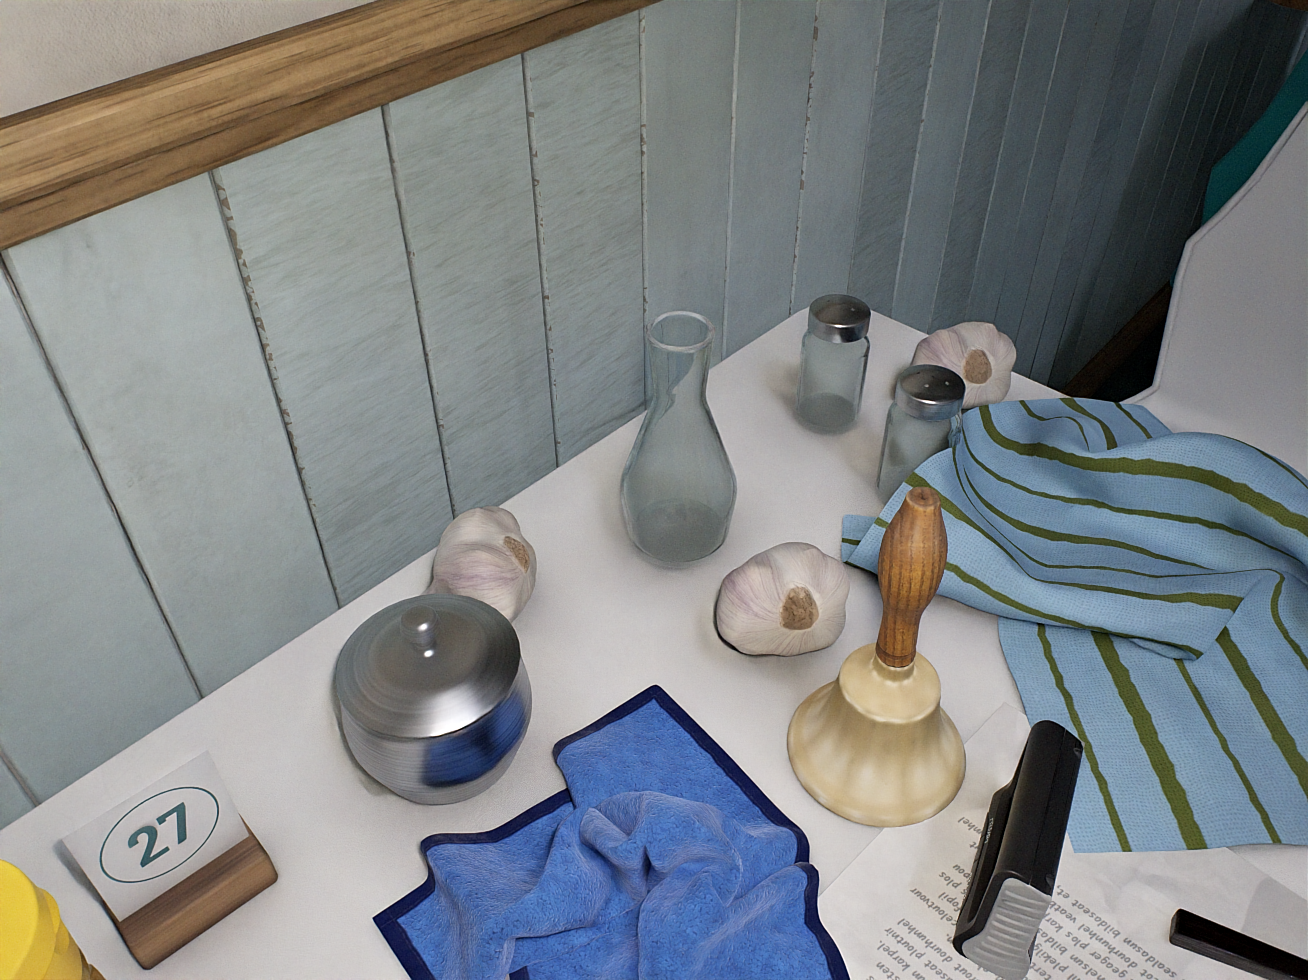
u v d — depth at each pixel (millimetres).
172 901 425
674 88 691
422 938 432
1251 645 546
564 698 527
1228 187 1148
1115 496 606
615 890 435
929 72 949
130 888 414
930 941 433
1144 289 1927
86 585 518
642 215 727
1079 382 1826
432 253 595
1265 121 1085
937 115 994
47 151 404
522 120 603
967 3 943
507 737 461
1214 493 583
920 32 903
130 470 509
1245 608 561
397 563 688
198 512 550
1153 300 2001
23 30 399
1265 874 452
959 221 1143
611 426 806
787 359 744
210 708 524
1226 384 1065
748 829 466
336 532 633
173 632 574
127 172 440
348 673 454
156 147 436
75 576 511
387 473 645
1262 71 1901
